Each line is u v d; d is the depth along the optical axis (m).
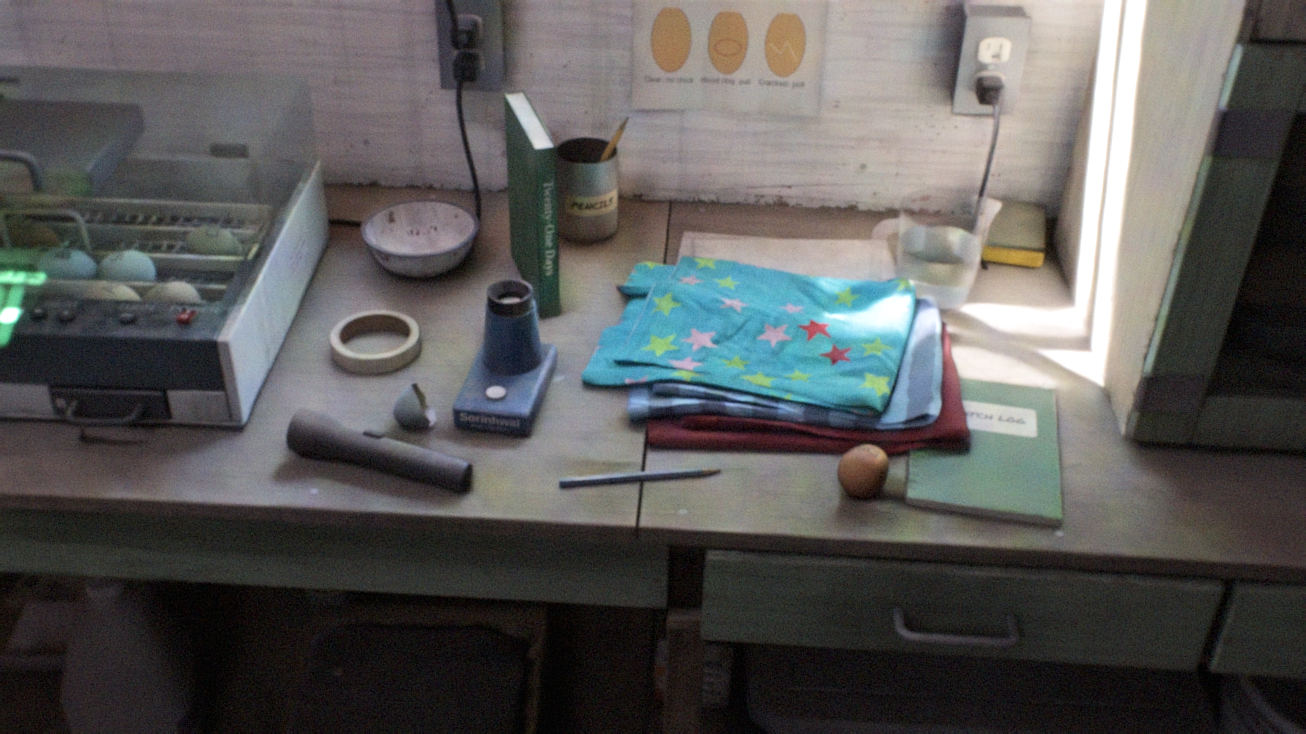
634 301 1.485
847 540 1.205
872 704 1.515
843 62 1.583
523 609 1.841
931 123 1.620
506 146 1.505
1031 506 1.231
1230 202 1.159
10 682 1.857
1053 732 1.491
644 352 1.397
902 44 1.567
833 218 1.674
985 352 1.445
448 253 1.500
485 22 1.534
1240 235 1.176
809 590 1.230
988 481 1.258
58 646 1.907
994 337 1.468
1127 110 1.371
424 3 1.573
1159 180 1.261
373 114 1.656
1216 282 1.203
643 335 1.422
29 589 1.957
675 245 1.612
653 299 1.452
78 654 1.637
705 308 1.437
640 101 1.617
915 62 1.578
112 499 1.228
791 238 1.632
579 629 1.956
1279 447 1.300
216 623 1.951
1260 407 1.275
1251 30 1.094
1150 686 1.540
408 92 1.637
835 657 1.563
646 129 1.646
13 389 1.286
